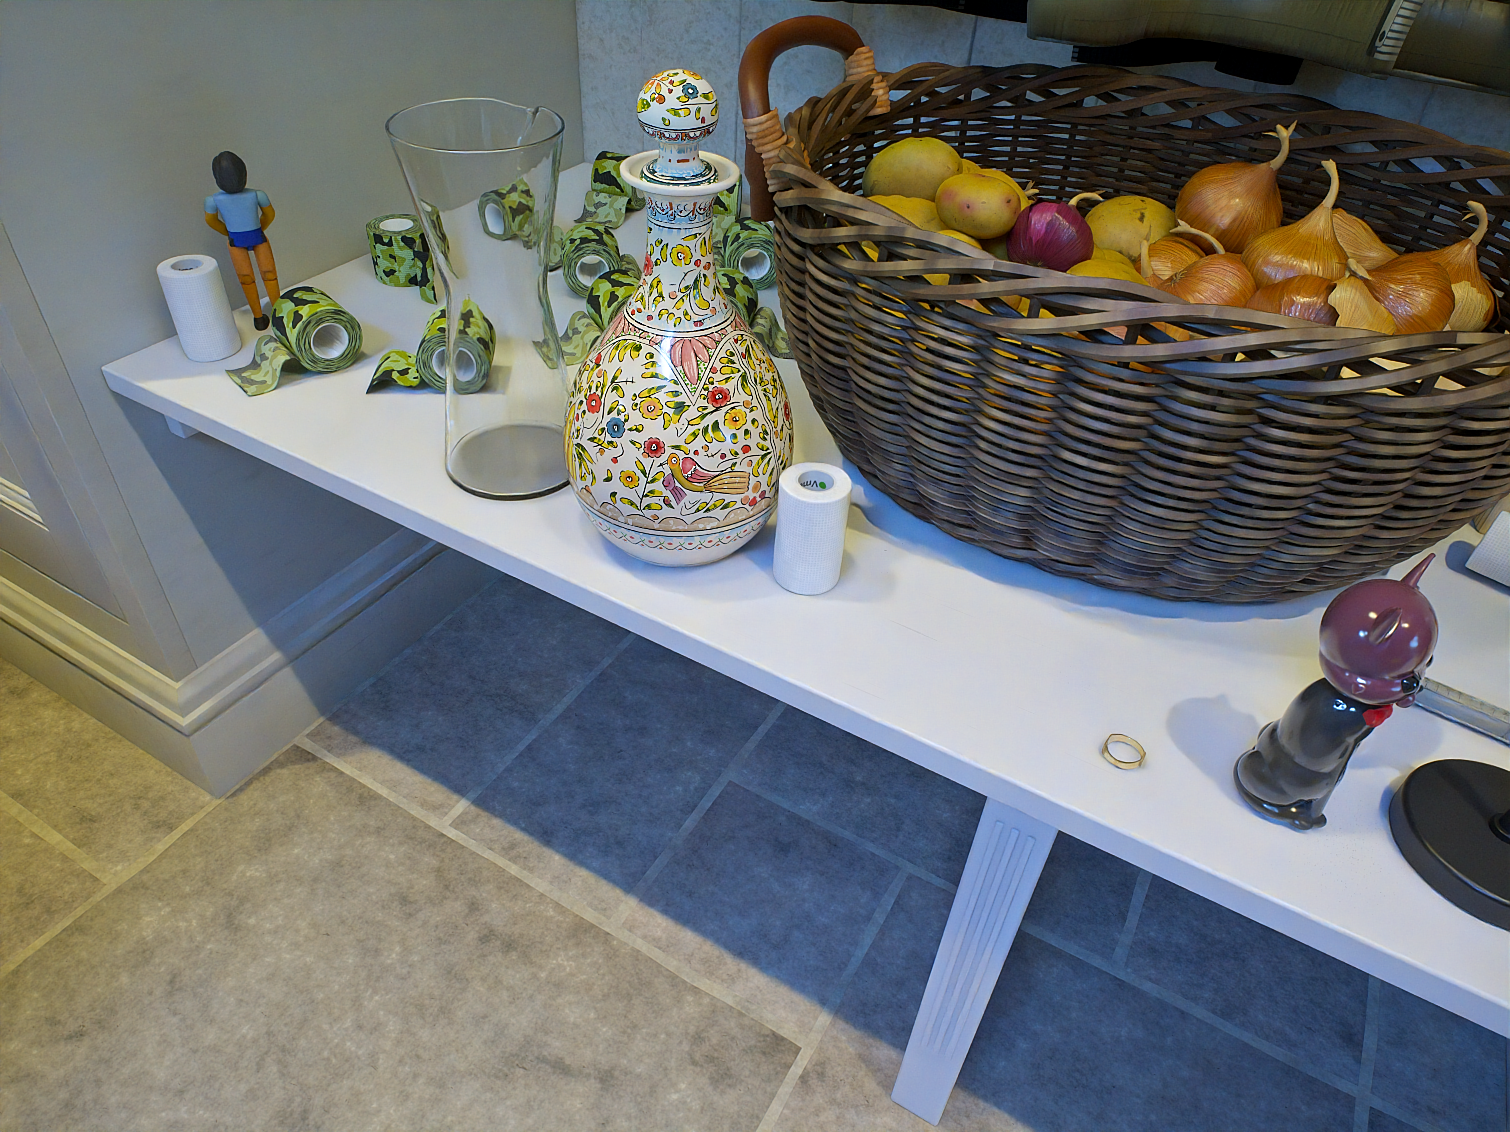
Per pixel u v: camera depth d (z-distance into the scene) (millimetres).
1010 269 507
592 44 1158
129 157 783
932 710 574
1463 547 719
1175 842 512
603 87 1182
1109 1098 884
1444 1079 911
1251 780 518
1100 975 972
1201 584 610
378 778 1110
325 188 946
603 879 1027
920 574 667
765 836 1076
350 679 1195
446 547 1269
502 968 949
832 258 585
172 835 1043
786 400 628
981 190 694
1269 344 474
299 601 1103
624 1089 871
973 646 616
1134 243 810
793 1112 863
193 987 921
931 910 1018
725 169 552
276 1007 911
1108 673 604
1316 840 517
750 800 1111
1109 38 738
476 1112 851
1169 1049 920
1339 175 783
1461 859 490
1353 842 517
